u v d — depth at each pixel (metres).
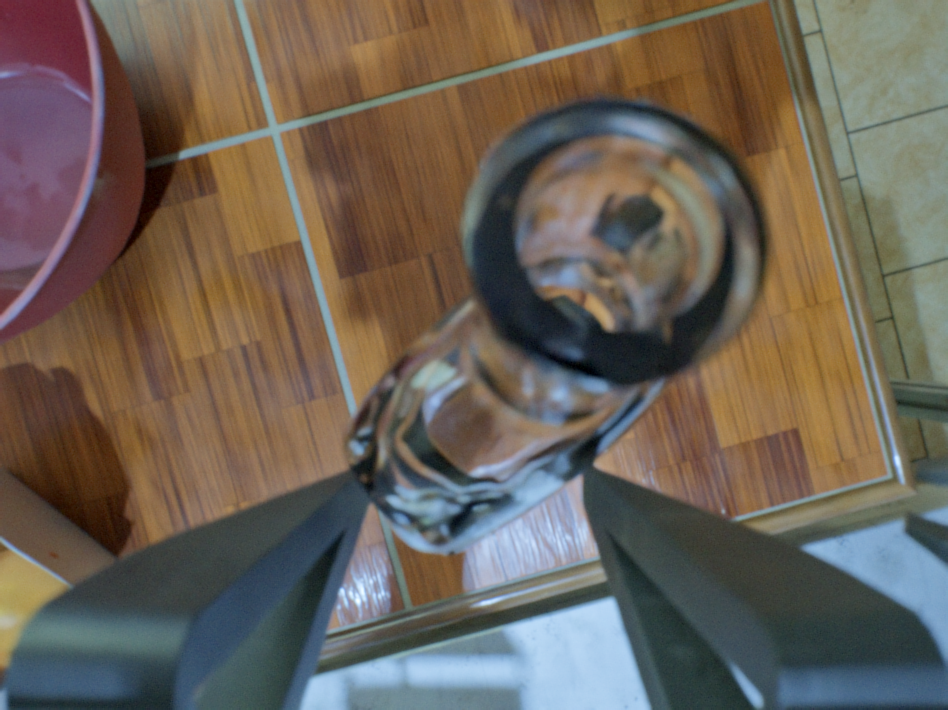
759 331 0.426
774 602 0.072
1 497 0.383
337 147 0.418
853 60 1.318
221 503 0.424
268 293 0.420
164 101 0.415
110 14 0.413
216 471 0.423
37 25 0.383
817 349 0.427
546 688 0.446
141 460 0.422
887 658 0.065
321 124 0.417
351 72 0.416
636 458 0.427
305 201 0.418
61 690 0.065
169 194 0.417
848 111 1.321
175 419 0.422
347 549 0.127
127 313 0.419
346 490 0.124
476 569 0.428
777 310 0.426
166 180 0.417
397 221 0.420
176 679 0.065
